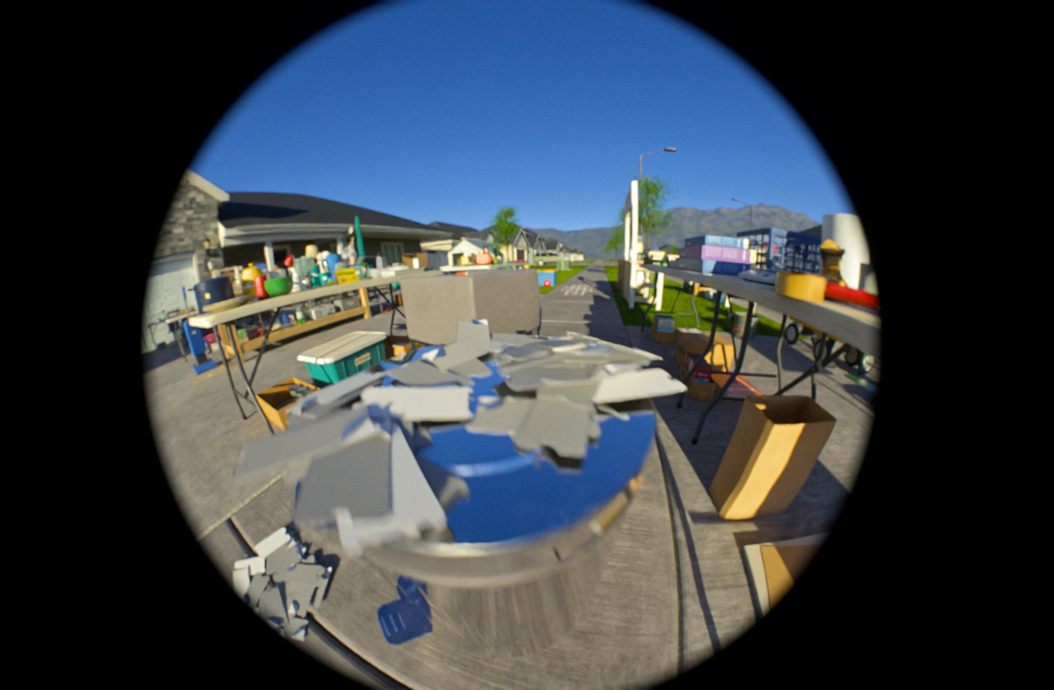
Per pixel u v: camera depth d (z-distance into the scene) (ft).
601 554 0.737
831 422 1.377
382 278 5.221
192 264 14.834
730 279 2.240
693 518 2.135
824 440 1.435
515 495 0.584
